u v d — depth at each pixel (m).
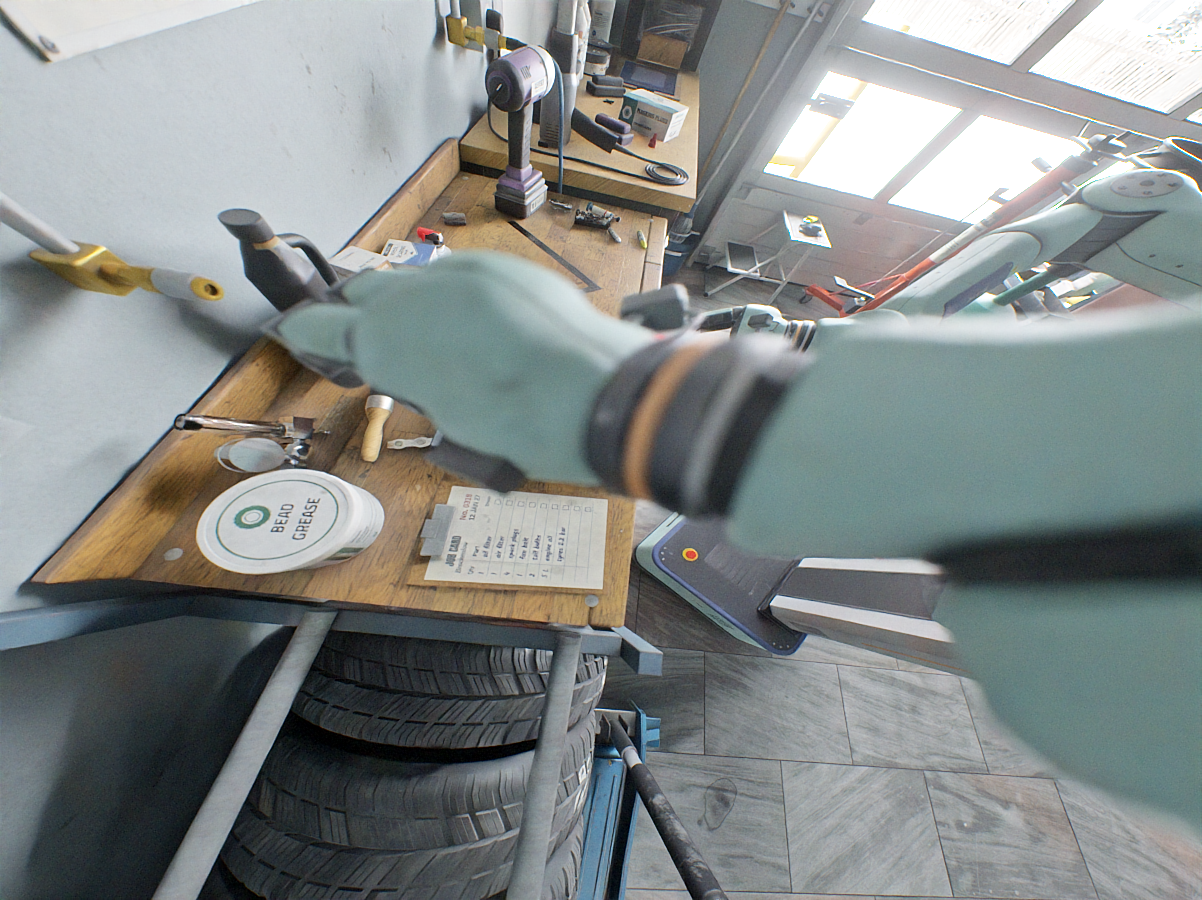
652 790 0.622
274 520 0.319
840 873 0.932
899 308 0.437
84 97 0.246
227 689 0.551
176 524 0.375
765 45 1.288
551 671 0.402
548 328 0.072
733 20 1.263
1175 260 0.385
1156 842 1.088
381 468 0.441
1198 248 0.373
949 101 1.370
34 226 0.220
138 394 0.326
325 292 0.133
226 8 0.307
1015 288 1.159
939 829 1.014
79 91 0.243
